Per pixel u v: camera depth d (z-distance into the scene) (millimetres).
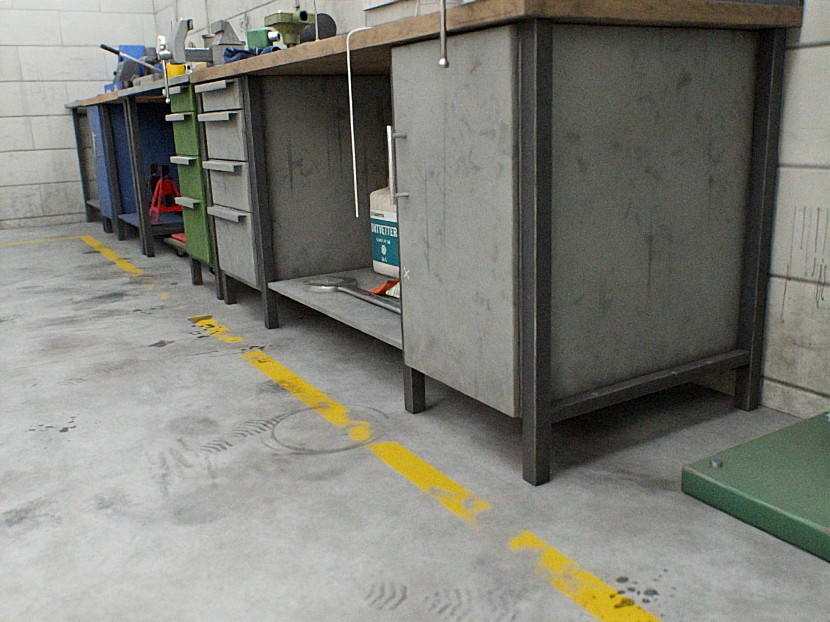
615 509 1388
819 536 1204
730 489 1339
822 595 1124
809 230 1665
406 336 1791
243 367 2277
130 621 1126
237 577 1225
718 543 1267
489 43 1358
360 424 1819
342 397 2000
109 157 4801
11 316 3020
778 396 1795
